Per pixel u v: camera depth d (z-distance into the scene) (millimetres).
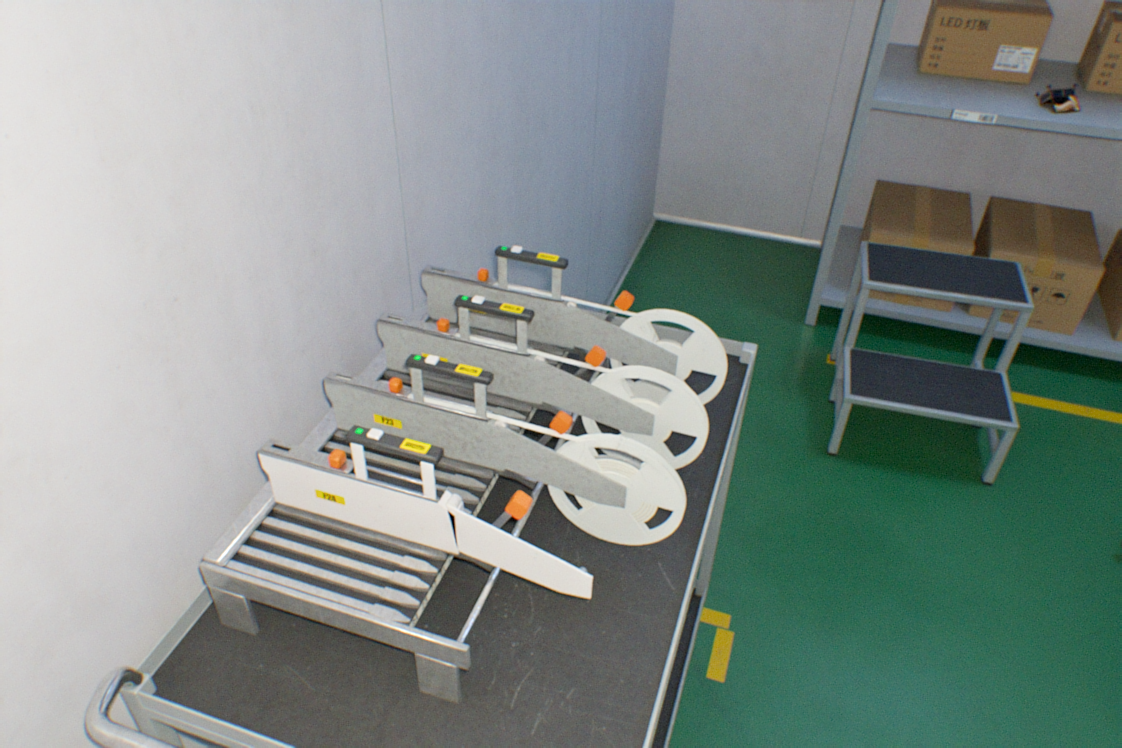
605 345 1299
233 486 1140
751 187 3450
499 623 1066
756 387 2764
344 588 976
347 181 1244
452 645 913
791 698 1901
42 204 767
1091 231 2853
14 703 866
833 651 1997
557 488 1100
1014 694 1922
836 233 2814
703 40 3179
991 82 2658
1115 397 2757
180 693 986
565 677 1009
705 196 3539
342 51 1161
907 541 2265
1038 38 2565
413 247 1500
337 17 1133
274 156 1068
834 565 2197
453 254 1677
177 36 875
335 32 1136
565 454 1058
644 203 3424
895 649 2006
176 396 992
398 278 1471
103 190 828
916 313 2903
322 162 1172
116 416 909
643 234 3531
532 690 995
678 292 3203
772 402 2706
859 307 2485
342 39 1155
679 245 3482
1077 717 1883
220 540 1012
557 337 1321
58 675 914
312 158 1148
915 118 3096
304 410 1270
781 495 2387
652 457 1012
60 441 845
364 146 1269
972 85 2635
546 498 1234
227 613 1037
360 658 1024
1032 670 1971
